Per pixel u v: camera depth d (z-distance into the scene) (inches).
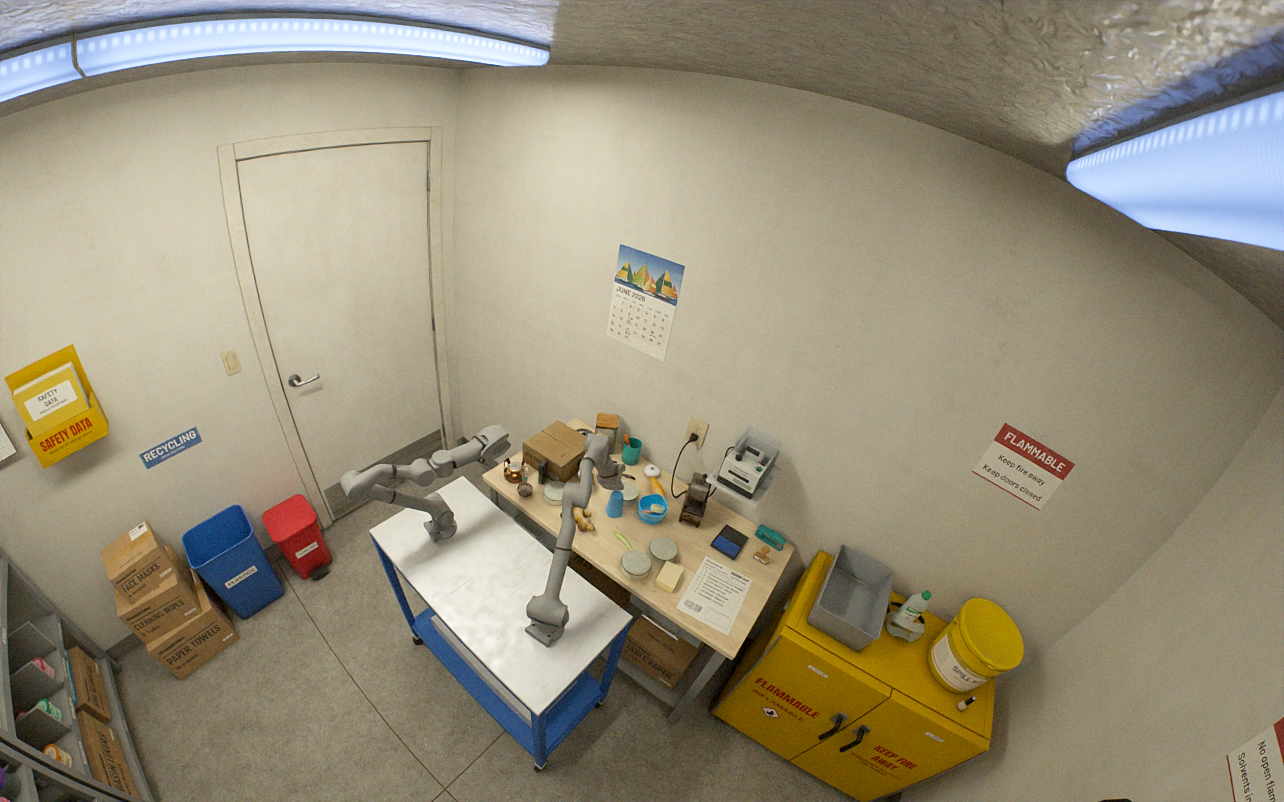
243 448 66.37
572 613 52.23
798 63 30.13
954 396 45.93
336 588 79.88
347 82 52.28
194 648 54.96
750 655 71.26
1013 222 34.56
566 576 56.44
